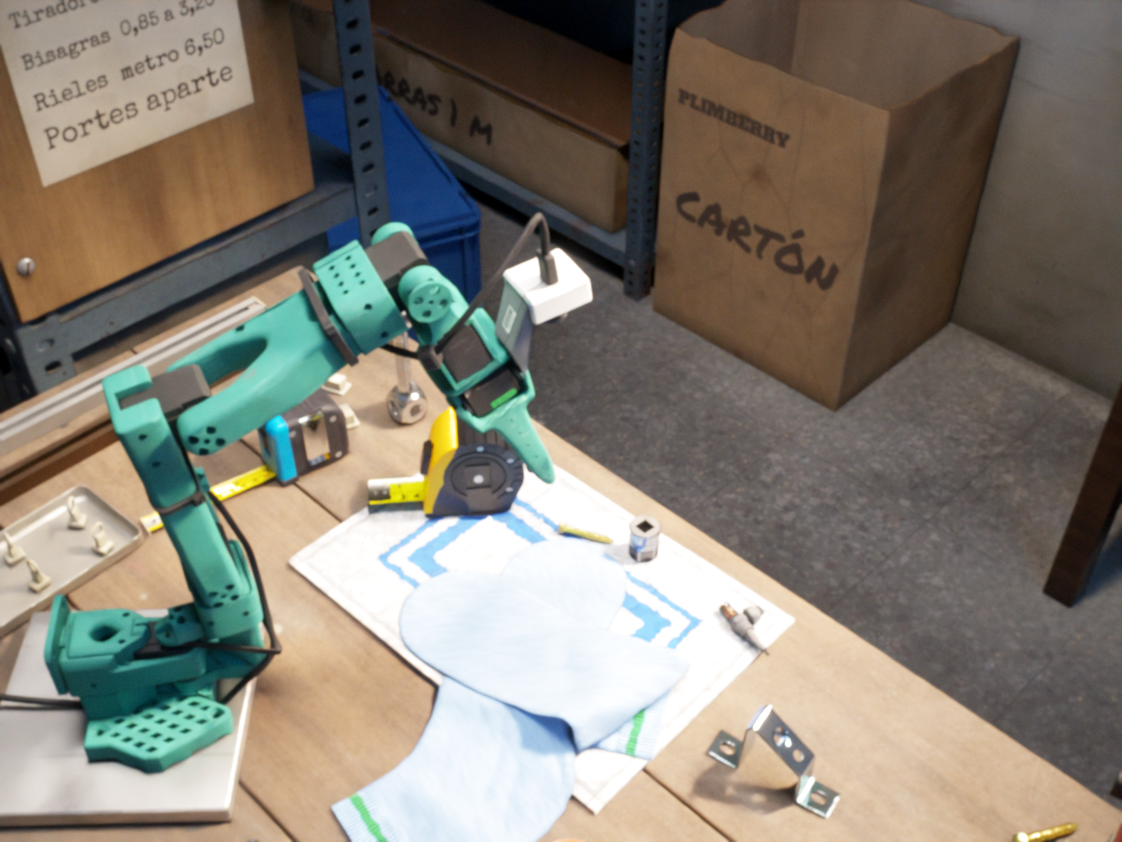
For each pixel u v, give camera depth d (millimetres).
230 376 1092
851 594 2092
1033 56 2233
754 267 2400
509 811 780
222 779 783
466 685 843
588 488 987
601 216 2701
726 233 2413
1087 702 1931
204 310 1277
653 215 2582
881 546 2171
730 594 906
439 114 2943
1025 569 2131
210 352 693
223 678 814
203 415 658
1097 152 2232
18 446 1029
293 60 1136
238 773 798
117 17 997
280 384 662
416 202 2392
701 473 2305
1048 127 2276
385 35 3413
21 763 792
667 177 2451
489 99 2784
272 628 799
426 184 2440
